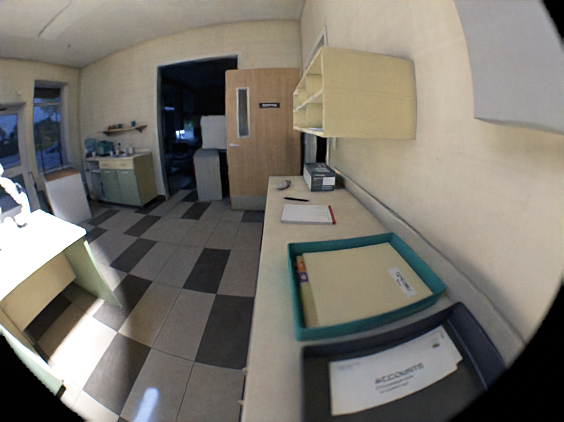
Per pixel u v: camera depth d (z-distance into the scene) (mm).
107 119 2787
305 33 2103
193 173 4762
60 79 2051
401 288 287
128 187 2481
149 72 2608
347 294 310
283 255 504
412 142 478
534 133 82
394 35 472
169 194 3303
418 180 449
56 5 632
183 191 3544
